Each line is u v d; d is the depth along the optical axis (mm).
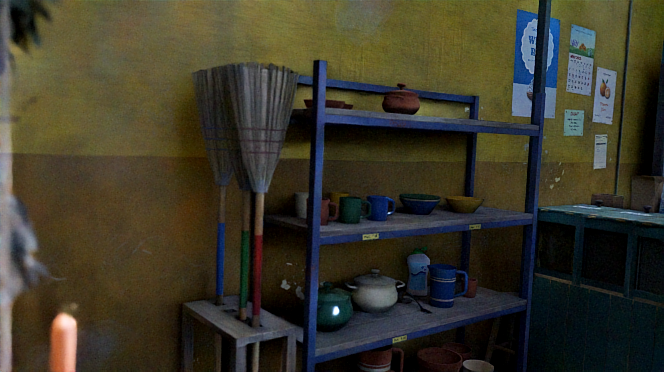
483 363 2488
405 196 2199
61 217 1631
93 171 1673
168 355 1867
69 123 1622
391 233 1913
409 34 2403
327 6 2133
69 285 1660
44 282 1618
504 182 2898
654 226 2163
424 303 2322
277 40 2014
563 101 3164
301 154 2119
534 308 2572
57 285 1640
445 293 2257
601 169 3487
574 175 3303
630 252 2225
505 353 2972
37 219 1593
